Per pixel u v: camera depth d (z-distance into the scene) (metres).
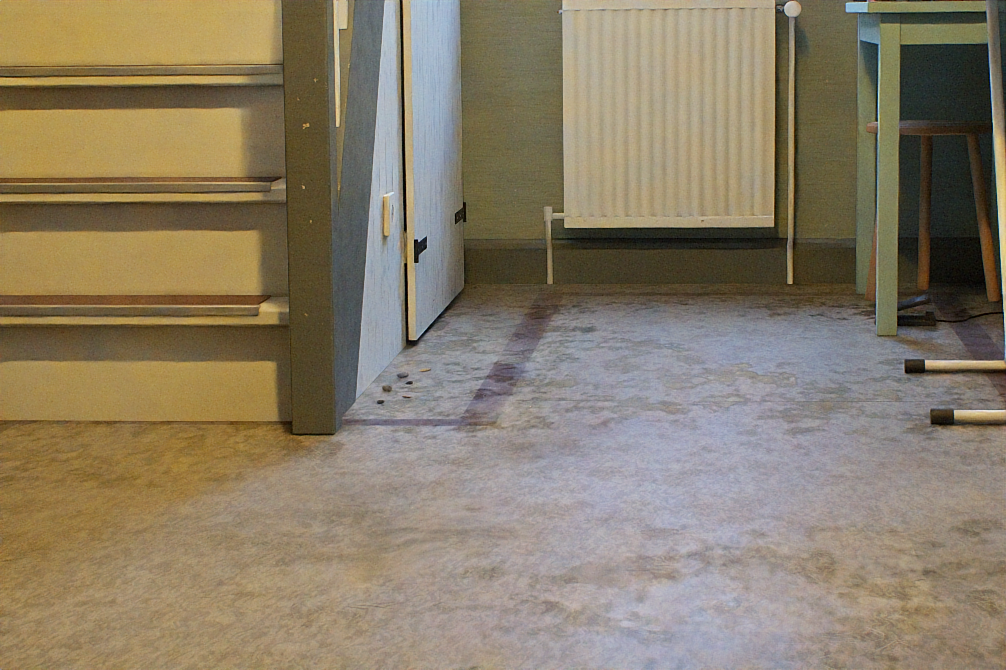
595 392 4.612
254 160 4.551
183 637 2.838
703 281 6.404
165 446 4.092
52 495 3.686
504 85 6.397
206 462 3.941
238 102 4.538
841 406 4.418
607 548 3.278
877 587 3.041
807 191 6.363
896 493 3.626
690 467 3.850
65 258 4.467
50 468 3.906
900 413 4.335
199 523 3.471
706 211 6.293
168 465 3.919
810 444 4.039
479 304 6.011
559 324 5.612
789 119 6.269
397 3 5.141
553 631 2.846
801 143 6.347
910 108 6.308
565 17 6.259
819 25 6.300
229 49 4.667
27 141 4.586
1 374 4.364
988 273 5.829
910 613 2.910
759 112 6.242
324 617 2.924
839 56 6.306
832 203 6.361
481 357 5.095
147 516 3.524
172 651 2.777
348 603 2.992
